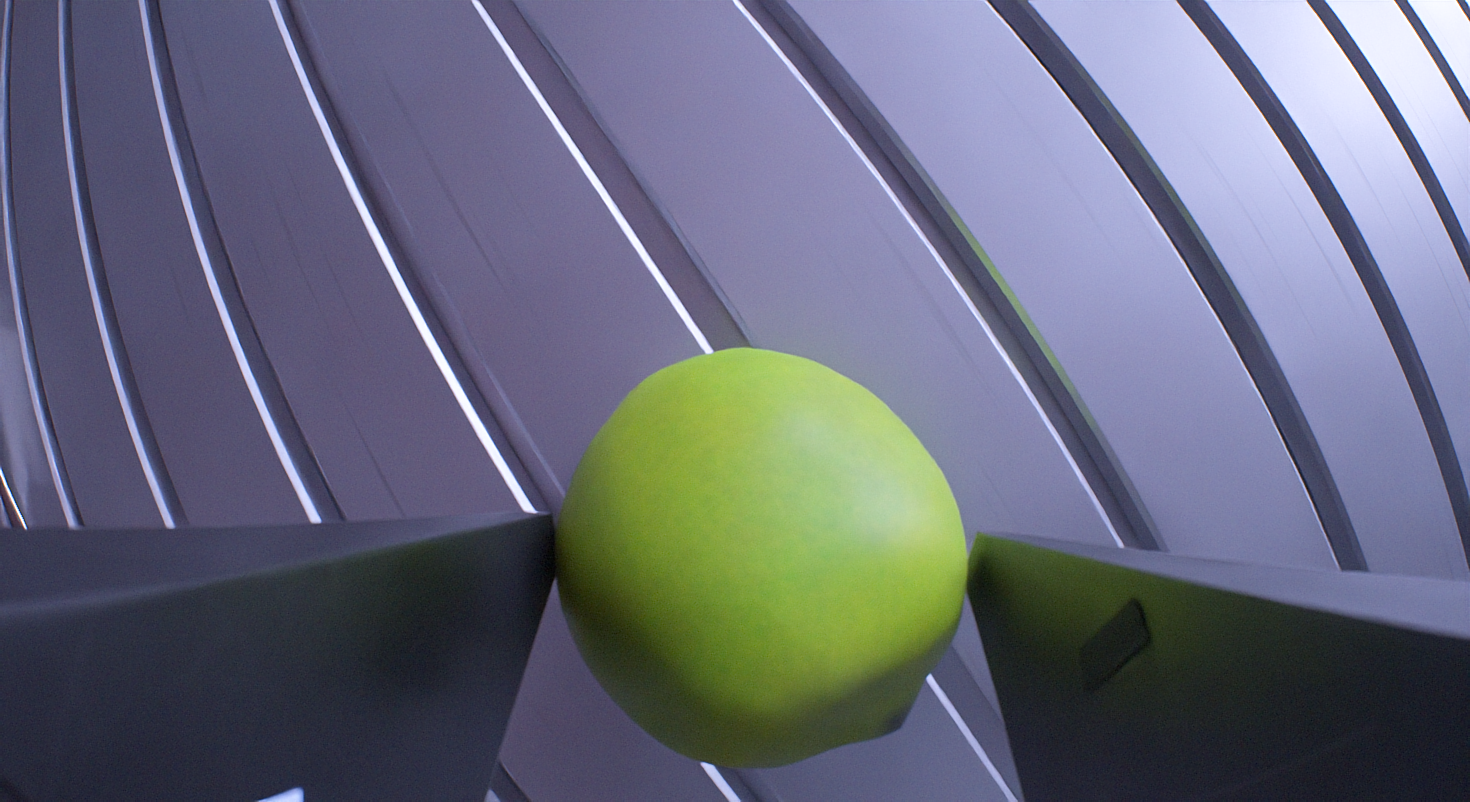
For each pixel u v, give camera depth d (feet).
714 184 0.488
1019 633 0.270
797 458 0.278
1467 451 0.442
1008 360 0.474
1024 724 0.251
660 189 0.489
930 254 0.478
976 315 0.475
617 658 0.276
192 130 0.519
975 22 0.486
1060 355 0.470
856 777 0.461
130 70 0.532
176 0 0.533
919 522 0.280
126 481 0.503
